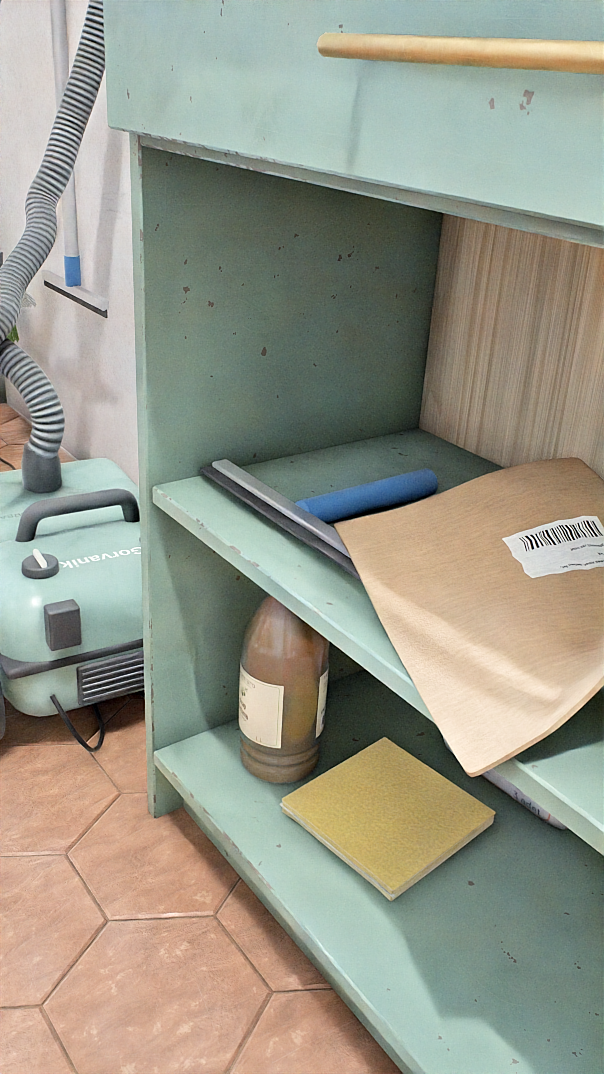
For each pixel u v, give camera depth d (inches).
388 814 35.85
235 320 33.30
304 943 35.05
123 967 34.38
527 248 34.09
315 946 31.34
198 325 32.48
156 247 30.40
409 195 19.91
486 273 35.92
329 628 26.52
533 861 34.99
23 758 44.06
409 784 37.41
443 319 38.33
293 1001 33.54
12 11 66.49
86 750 44.85
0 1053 31.21
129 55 26.49
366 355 37.63
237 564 30.03
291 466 36.23
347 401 38.00
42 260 50.60
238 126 23.04
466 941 31.61
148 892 37.50
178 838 40.16
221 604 38.30
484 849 35.38
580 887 34.00
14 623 40.59
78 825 40.52
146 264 30.43
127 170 58.14
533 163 16.27
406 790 37.09
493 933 31.96
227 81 22.98
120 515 49.35
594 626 24.35
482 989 29.99
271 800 37.05
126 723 46.78
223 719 41.07
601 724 22.92
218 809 36.44
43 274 65.12
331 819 35.44
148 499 34.14
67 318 71.00
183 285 31.53
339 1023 32.88
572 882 34.19
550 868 34.73
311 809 35.85
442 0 17.07
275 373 35.28
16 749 44.59
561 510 28.14
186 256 31.17
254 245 32.55
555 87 15.57
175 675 38.34
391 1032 28.56
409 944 31.36
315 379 36.55
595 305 32.30
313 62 20.28
